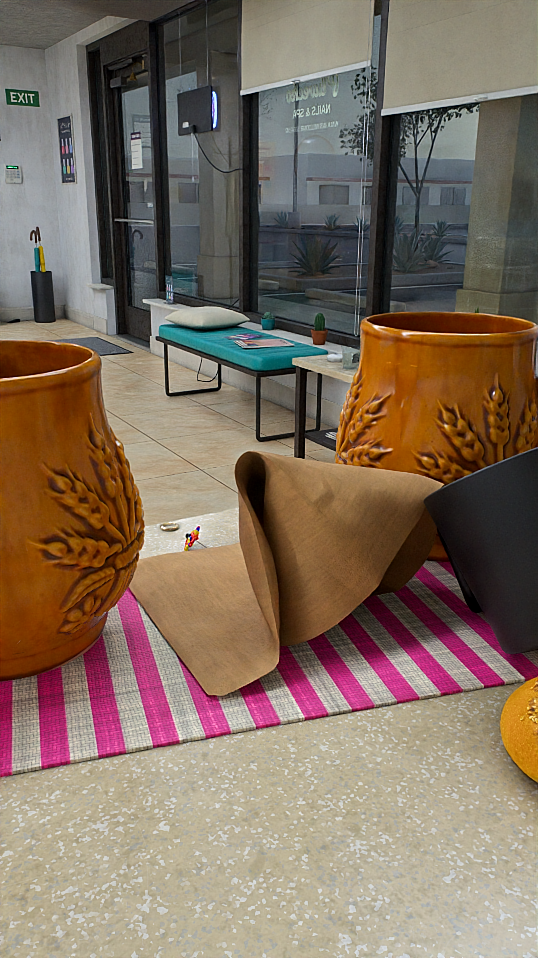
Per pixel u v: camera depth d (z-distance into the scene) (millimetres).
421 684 381
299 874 275
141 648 409
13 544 341
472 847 288
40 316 7745
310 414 4390
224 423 4282
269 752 335
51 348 424
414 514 421
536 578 363
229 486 3325
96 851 284
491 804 308
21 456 342
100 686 377
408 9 3375
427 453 471
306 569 391
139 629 427
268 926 256
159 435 4050
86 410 368
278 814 302
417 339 464
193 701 366
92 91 6746
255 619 429
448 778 321
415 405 473
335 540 387
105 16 5990
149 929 254
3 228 7584
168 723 350
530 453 365
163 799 309
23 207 7620
